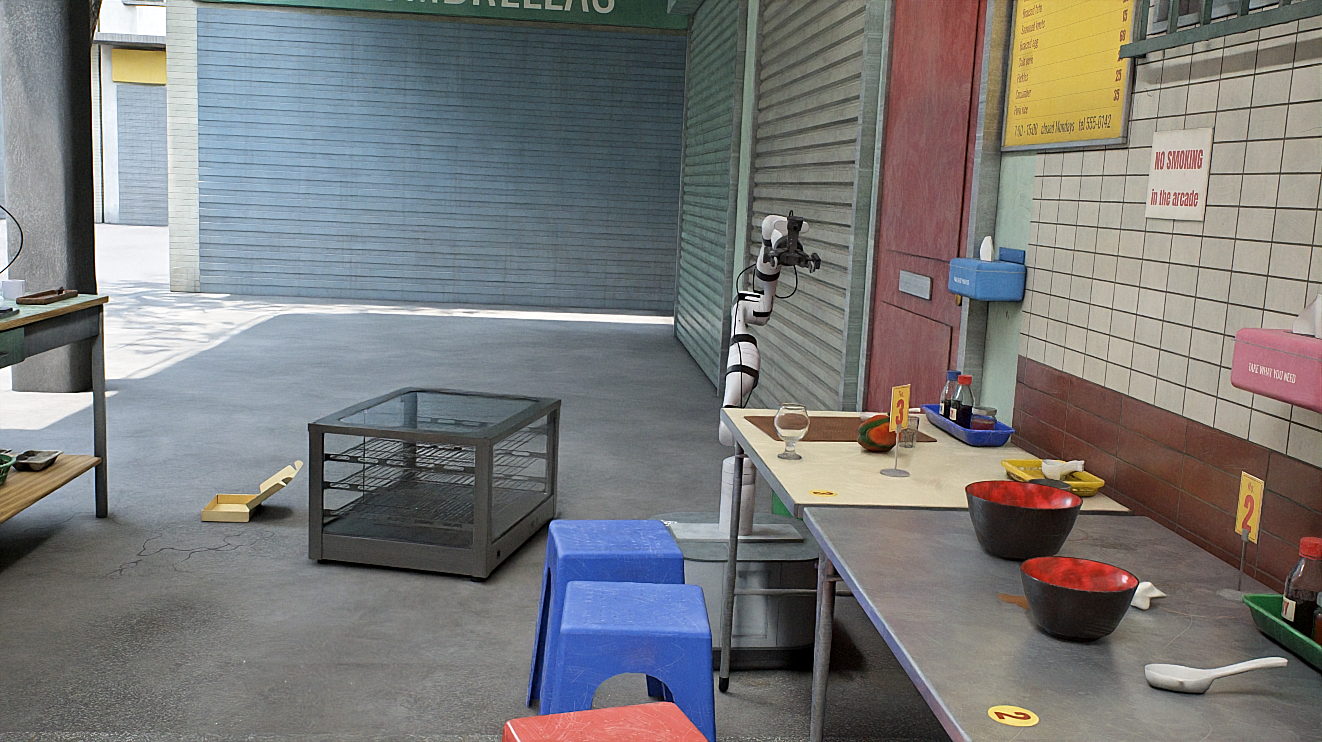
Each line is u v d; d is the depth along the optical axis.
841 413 2.985
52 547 3.995
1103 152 2.408
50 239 6.495
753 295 3.585
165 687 2.969
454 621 3.499
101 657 3.131
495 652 3.284
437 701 2.961
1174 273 2.117
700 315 8.740
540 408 4.307
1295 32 1.791
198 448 5.482
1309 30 1.758
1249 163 1.899
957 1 3.203
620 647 2.206
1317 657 1.422
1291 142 1.792
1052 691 1.343
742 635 3.251
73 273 6.557
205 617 3.440
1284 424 1.786
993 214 2.982
